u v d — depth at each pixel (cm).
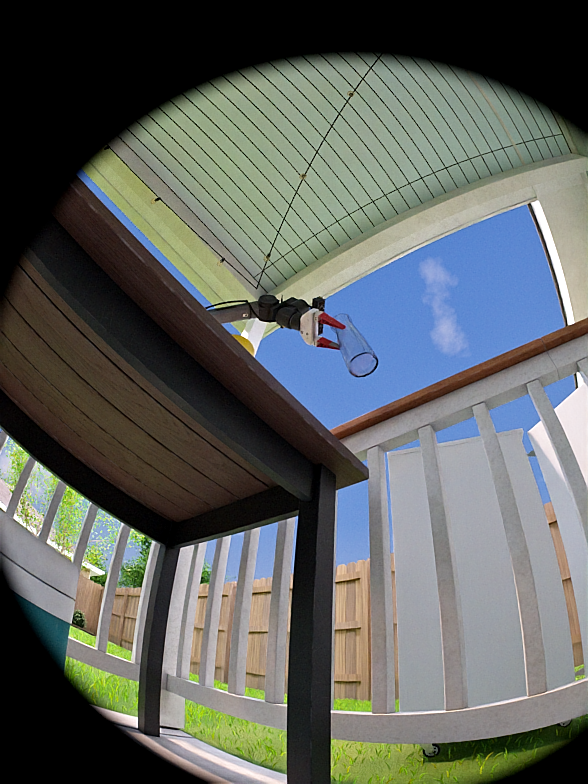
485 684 66.3
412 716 40.2
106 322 34.7
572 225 166.4
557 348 66.5
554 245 180.6
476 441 119.0
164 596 76.9
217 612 81.5
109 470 72.6
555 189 148.6
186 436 62.3
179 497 80.2
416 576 93.8
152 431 61.3
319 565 54.6
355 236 190.4
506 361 71.2
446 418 75.6
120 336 36.6
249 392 54.2
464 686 40.8
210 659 71.1
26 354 43.3
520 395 70.0
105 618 67.4
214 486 75.4
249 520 72.8
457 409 74.3
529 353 69.1
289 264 204.4
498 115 115.7
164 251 190.0
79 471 68.9
